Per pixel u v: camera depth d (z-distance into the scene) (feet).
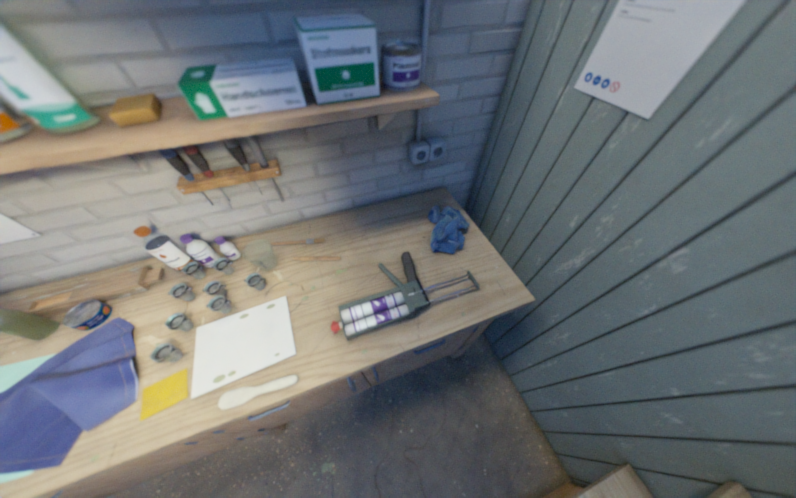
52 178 1.972
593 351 2.624
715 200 1.480
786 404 1.444
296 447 3.918
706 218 1.537
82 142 1.404
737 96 1.301
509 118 2.806
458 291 2.417
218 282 2.402
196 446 2.701
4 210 2.019
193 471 3.737
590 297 2.472
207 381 1.979
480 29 2.247
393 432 4.040
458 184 3.775
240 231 3.005
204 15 1.609
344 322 2.197
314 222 3.180
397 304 2.312
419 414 4.198
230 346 2.156
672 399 2.028
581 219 2.328
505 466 3.771
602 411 2.738
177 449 2.498
